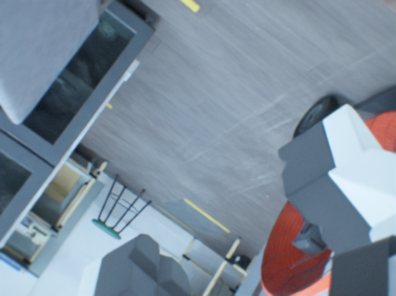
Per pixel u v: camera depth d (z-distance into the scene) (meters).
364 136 0.103
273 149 2.938
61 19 1.705
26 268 5.266
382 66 1.884
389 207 0.086
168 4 2.314
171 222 5.958
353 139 0.098
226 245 5.453
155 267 0.123
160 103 3.291
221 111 2.904
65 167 5.283
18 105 1.782
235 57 2.368
